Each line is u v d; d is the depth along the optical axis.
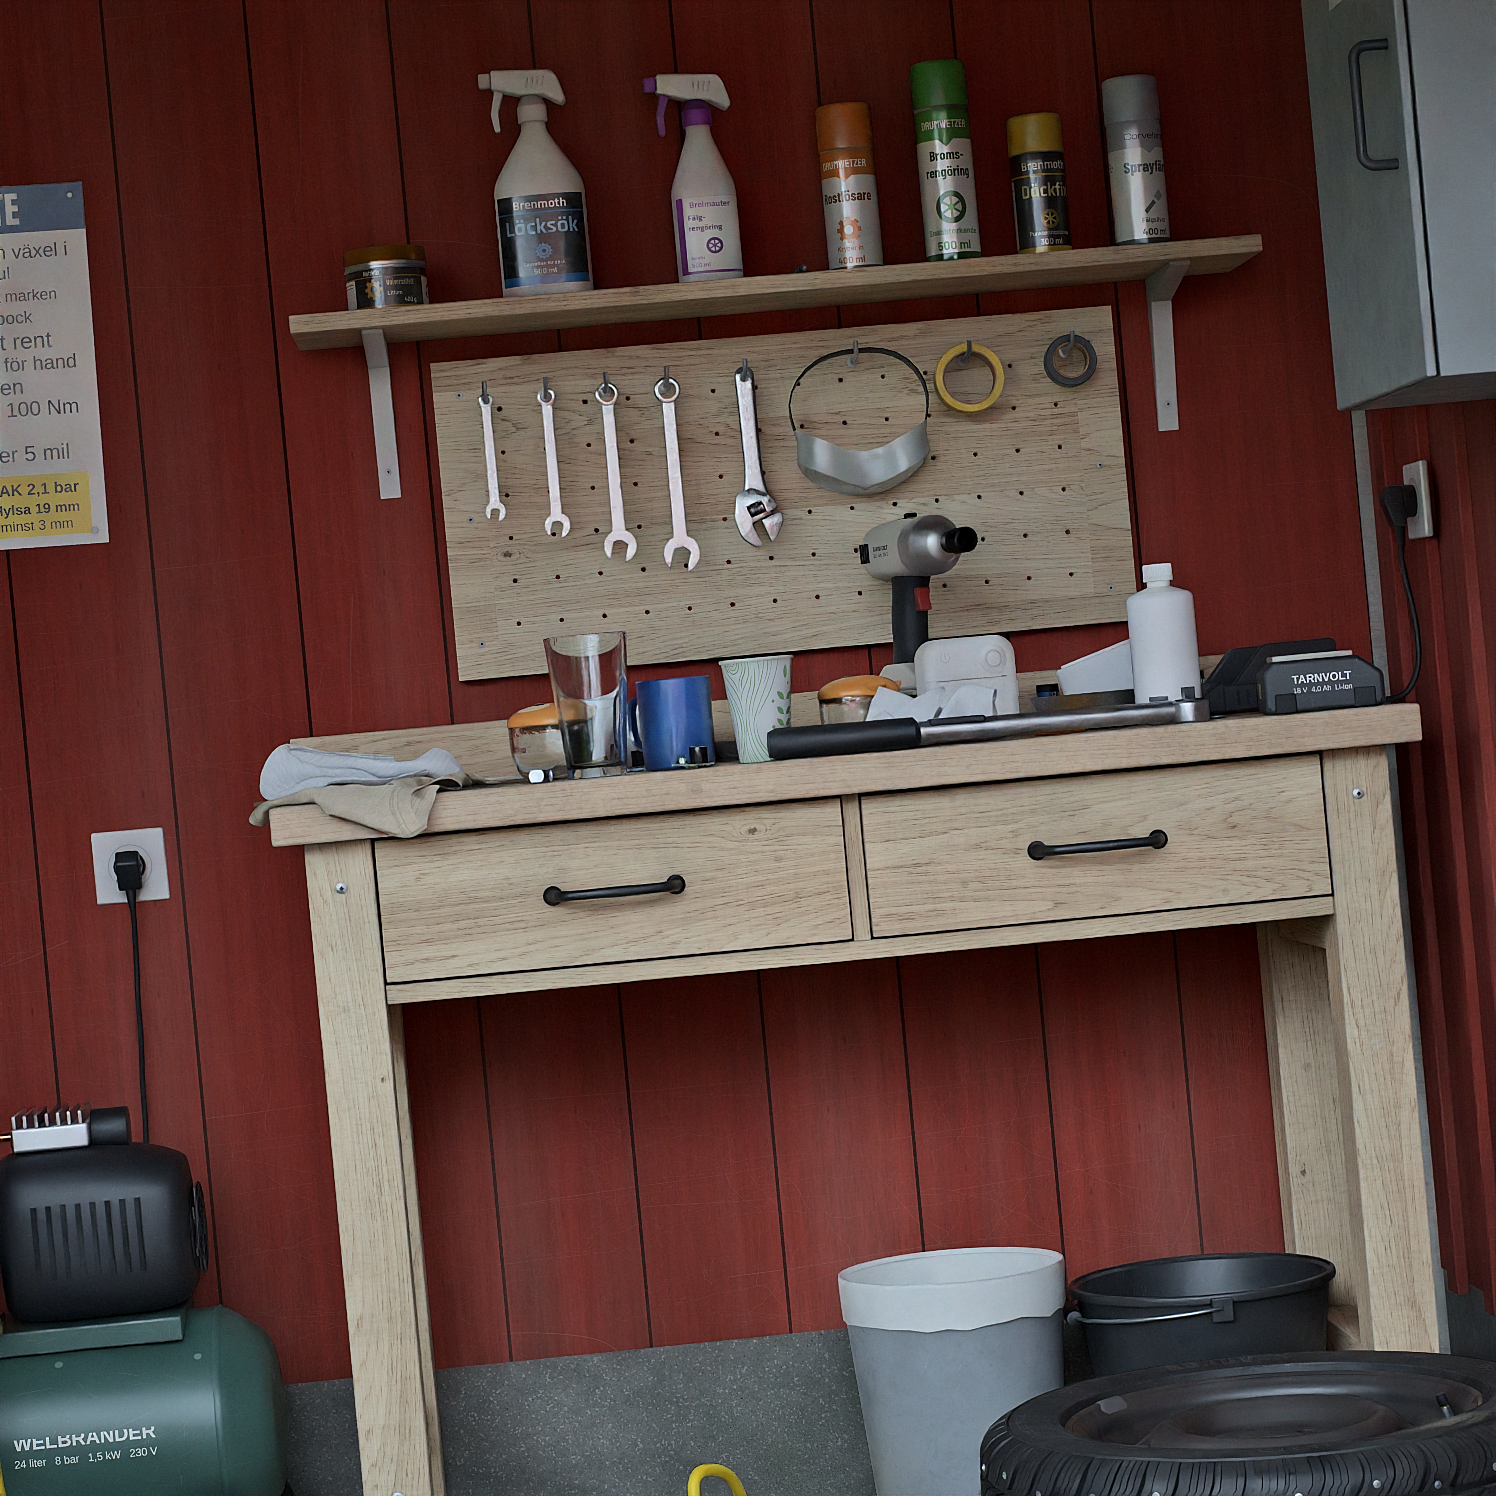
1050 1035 4.522
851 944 4.003
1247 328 4.531
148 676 4.454
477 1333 4.482
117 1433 4.108
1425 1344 4.038
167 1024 4.458
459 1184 4.480
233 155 4.456
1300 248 4.534
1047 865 4.005
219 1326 4.185
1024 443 4.487
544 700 4.482
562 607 4.455
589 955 3.976
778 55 4.495
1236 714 4.375
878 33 4.502
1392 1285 4.035
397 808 3.906
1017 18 4.512
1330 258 3.809
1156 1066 4.530
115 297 4.449
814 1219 4.506
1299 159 4.533
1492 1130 4.248
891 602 4.479
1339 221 3.755
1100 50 4.518
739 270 4.379
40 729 4.447
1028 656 4.517
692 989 4.495
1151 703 4.039
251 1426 4.136
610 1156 4.491
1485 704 4.089
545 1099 4.485
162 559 4.454
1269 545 4.534
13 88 4.440
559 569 4.455
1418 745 4.418
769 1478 4.506
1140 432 4.524
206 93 4.454
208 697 4.458
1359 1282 4.080
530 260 4.354
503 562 4.451
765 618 4.470
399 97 4.468
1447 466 4.122
